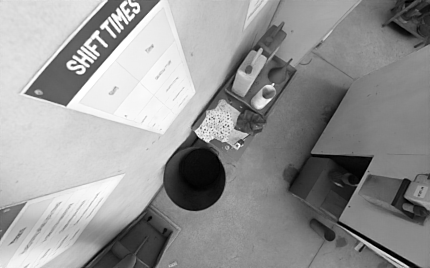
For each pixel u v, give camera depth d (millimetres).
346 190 1182
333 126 1353
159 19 218
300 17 821
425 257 443
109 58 190
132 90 265
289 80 836
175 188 1035
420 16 1535
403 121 795
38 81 138
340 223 765
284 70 773
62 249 399
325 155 1267
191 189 1248
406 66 1001
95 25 152
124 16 172
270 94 736
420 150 641
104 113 241
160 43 252
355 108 1232
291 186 1440
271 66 871
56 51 137
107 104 235
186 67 385
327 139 1314
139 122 354
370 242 602
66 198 285
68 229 364
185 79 424
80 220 393
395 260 542
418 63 922
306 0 732
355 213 731
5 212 185
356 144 996
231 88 853
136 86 268
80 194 320
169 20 236
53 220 289
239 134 820
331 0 669
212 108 841
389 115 899
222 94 852
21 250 253
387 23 1673
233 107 842
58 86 157
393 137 794
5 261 231
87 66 172
